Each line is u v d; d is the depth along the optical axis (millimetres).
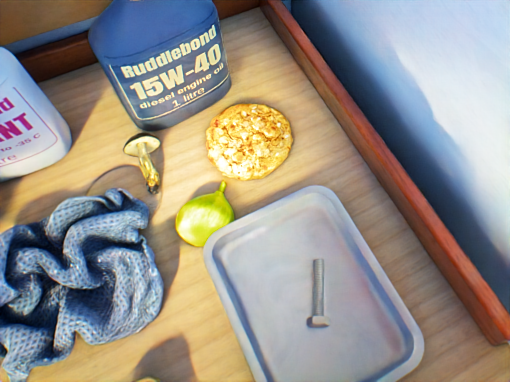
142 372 458
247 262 518
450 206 589
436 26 461
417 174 636
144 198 556
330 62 753
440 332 489
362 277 513
